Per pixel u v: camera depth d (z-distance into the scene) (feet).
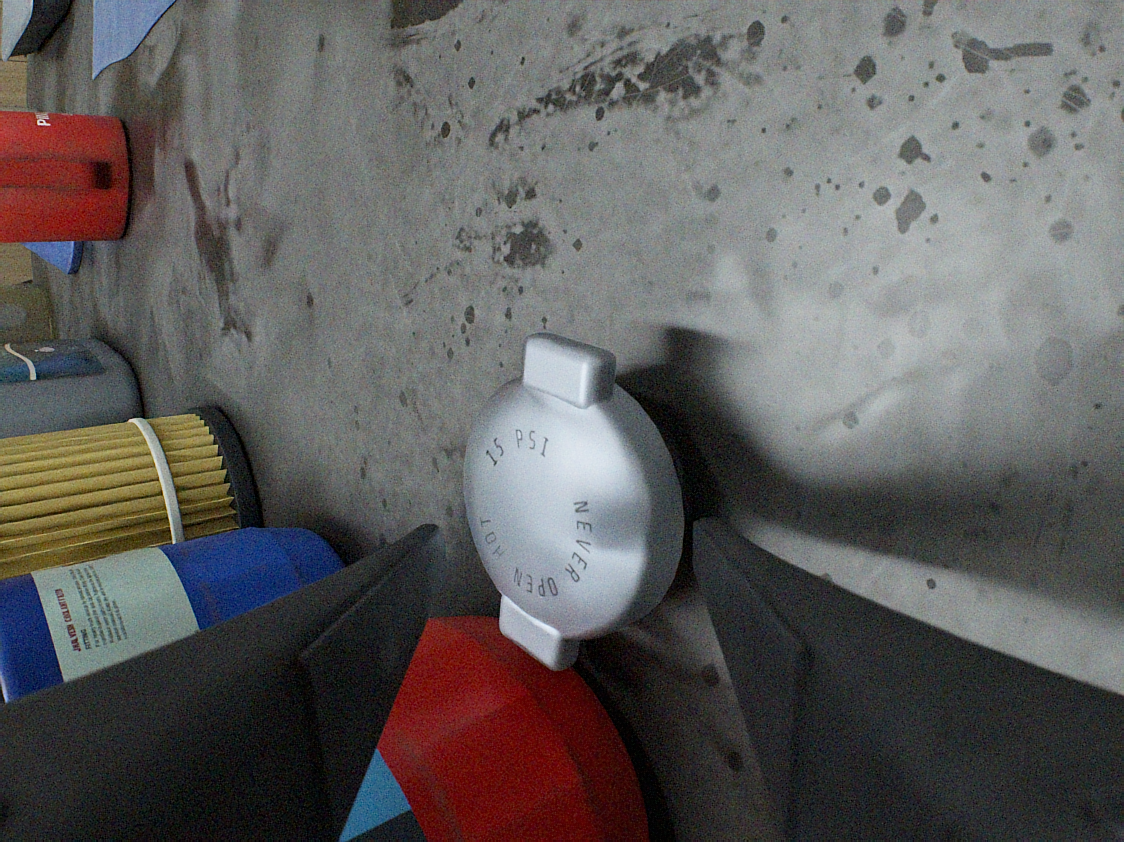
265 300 1.060
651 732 0.607
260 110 1.006
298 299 0.977
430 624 0.646
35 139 1.405
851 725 0.178
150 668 0.193
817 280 0.453
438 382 0.761
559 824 0.513
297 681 0.217
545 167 0.610
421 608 0.371
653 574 0.472
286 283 1.000
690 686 0.570
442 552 0.430
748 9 0.457
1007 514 0.387
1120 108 0.319
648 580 0.471
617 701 0.632
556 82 0.588
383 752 0.483
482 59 0.649
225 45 1.083
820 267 0.450
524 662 0.605
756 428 0.499
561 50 0.579
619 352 0.579
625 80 0.538
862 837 0.164
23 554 0.940
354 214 0.843
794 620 0.240
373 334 0.844
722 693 0.548
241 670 0.197
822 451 0.465
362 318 0.858
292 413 1.037
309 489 1.029
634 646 0.608
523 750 0.532
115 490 1.047
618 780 0.570
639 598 0.476
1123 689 0.349
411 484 0.826
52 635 0.681
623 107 0.543
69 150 1.452
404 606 0.337
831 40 0.421
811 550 0.480
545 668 0.609
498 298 0.675
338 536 0.981
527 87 0.613
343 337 0.897
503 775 0.511
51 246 2.037
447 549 0.791
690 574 0.556
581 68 0.567
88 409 1.589
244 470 1.171
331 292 0.906
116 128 1.541
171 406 1.499
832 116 0.429
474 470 0.564
